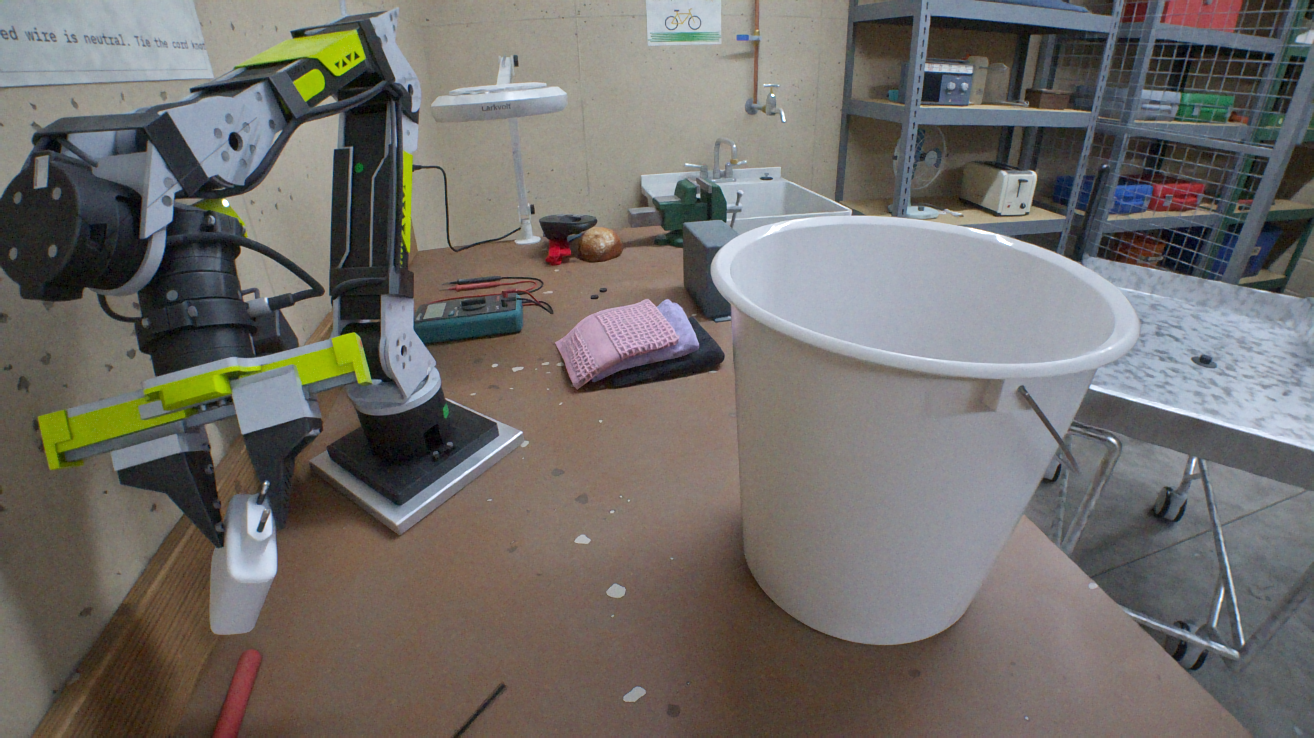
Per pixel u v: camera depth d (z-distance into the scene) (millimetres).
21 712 246
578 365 739
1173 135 1743
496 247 1320
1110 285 332
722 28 1927
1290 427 902
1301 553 1412
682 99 2016
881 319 509
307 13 774
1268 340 1219
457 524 520
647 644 405
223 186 306
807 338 279
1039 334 400
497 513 534
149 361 395
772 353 322
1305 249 2643
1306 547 1429
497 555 486
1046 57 2199
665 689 372
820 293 500
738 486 562
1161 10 1772
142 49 406
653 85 1969
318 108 368
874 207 2236
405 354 528
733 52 1975
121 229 242
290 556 478
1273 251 2804
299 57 366
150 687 317
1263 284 2674
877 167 2319
